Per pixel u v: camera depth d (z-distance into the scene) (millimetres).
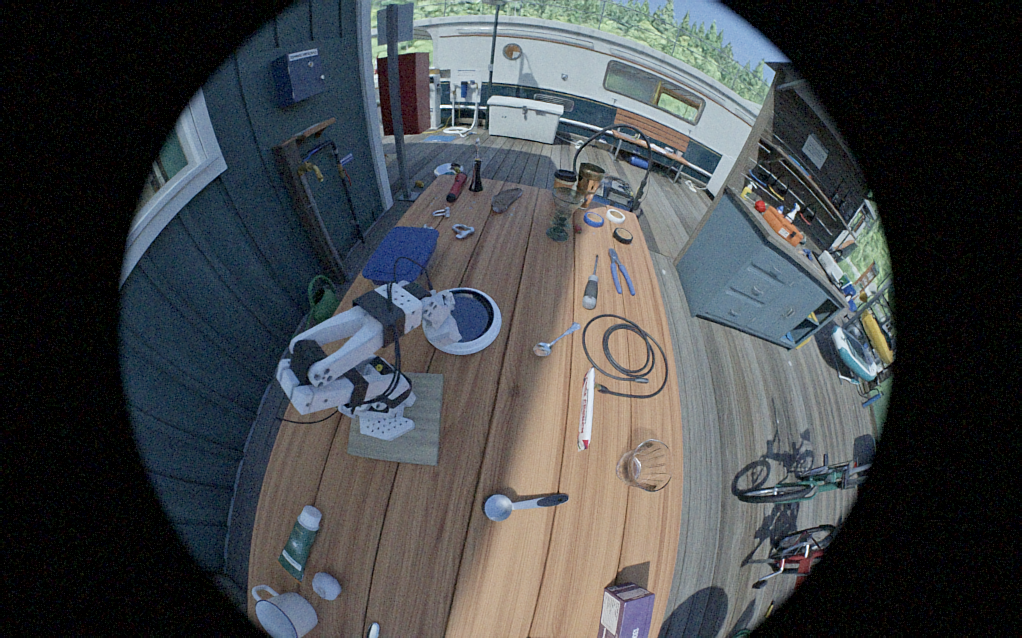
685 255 1804
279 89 504
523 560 291
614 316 559
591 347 513
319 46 534
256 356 948
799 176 829
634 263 686
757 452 1076
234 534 529
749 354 1527
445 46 2592
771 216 944
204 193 435
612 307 579
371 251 1672
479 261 615
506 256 634
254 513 654
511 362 478
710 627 434
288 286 1113
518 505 324
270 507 257
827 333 2023
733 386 1349
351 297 521
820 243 1090
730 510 883
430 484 346
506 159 2793
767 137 781
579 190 755
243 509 639
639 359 508
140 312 244
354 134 1207
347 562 245
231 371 773
